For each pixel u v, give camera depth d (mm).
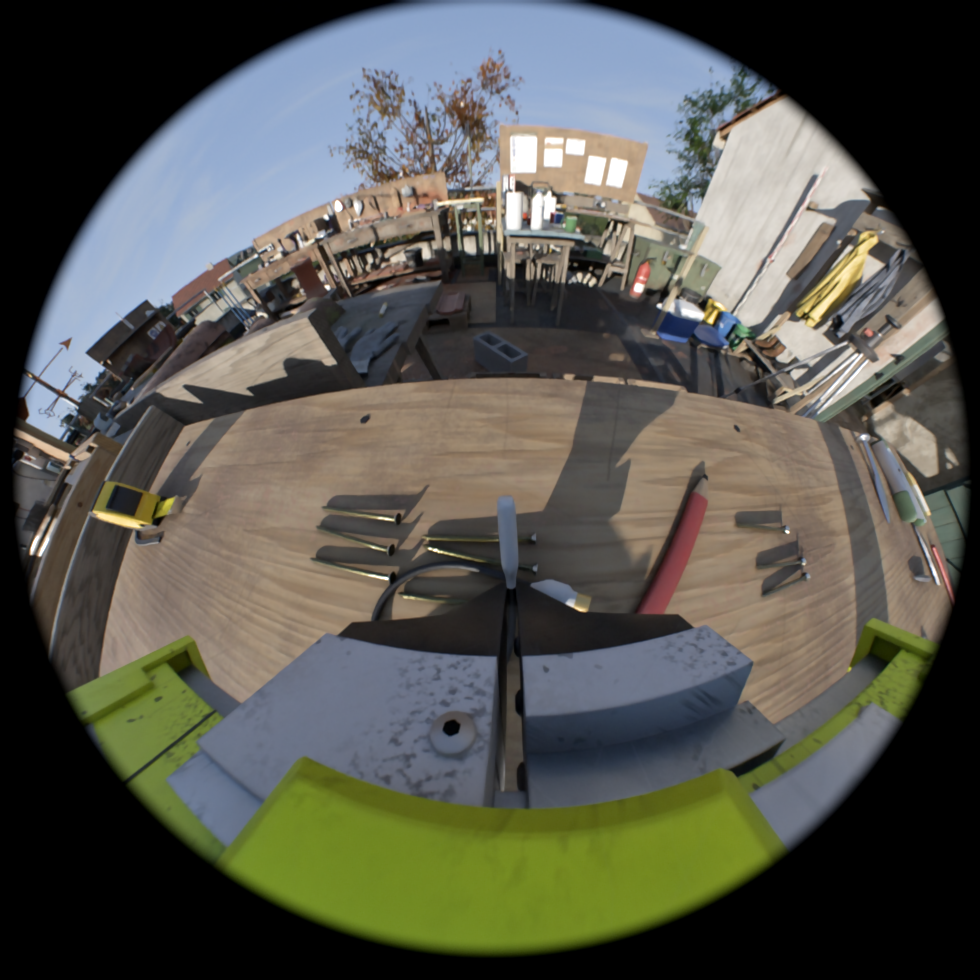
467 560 104
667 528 104
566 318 1742
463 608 57
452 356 1487
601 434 133
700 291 1923
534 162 1299
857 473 104
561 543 105
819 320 740
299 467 132
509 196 849
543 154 1214
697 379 1380
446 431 138
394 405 152
